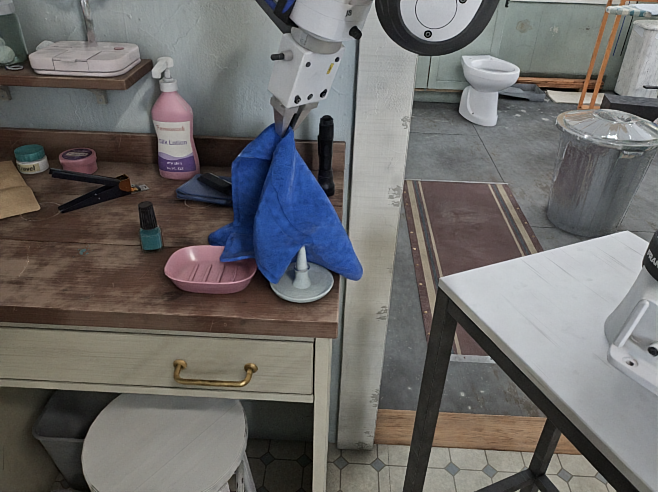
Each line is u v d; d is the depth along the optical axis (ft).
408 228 8.265
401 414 5.221
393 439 4.972
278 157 2.206
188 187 3.068
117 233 2.708
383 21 1.507
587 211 7.962
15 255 2.518
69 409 4.496
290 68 1.921
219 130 3.344
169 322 2.217
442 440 4.977
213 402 3.452
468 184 9.650
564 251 2.727
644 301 1.946
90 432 3.233
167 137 3.110
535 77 14.914
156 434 3.234
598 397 1.908
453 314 2.460
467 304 2.339
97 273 2.414
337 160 3.361
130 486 2.942
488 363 5.859
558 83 14.709
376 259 3.737
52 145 3.394
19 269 2.425
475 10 1.402
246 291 2.331
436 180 9.746
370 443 4.821
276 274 2.202
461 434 5.040
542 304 2.353
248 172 2.370
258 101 3.233
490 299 2.374
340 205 3.027
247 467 4.124
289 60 1.911
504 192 9.411
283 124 2.134
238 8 2.955
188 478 2.992
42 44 3.001
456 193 9.330
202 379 2.354
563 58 14.712
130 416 3.341
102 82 2.757
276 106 2.064
